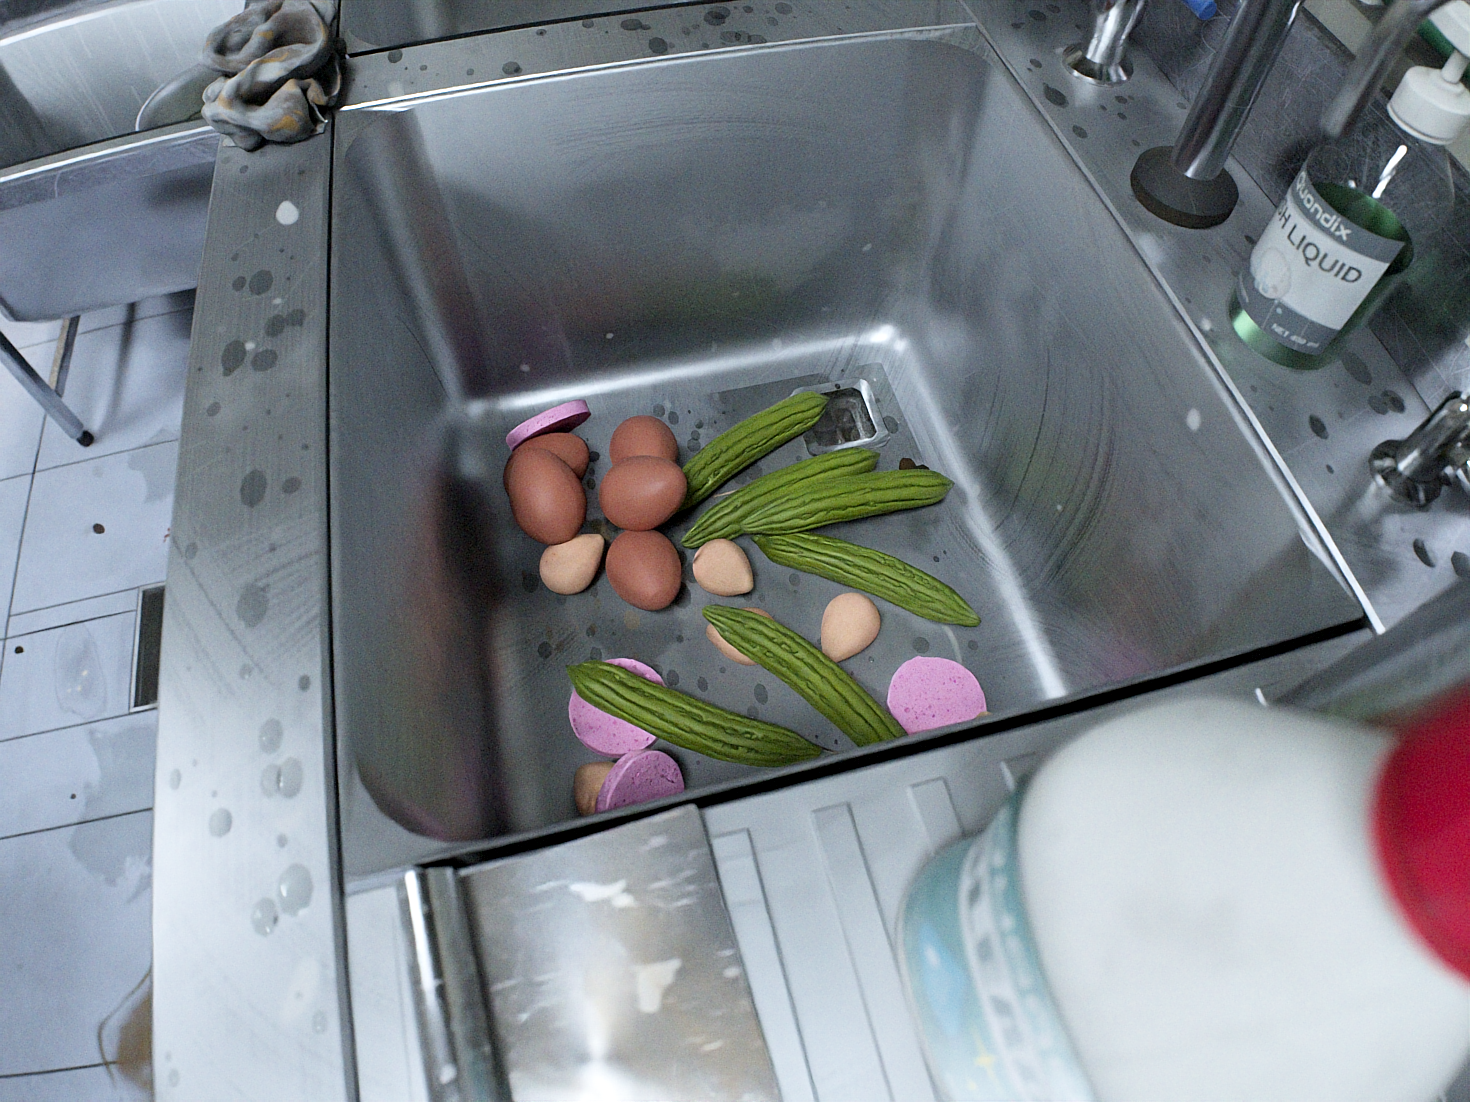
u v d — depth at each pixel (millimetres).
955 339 765
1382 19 230
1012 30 621
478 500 756
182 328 1635
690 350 828
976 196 673
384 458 509
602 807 576
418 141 588
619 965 312
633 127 624
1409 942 102
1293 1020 117
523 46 598
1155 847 141
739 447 755
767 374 841
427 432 654
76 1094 995
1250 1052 123
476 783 570
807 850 340
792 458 793
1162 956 136
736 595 724
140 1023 1044
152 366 1587
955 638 708
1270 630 426
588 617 711
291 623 377
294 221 505
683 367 835
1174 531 518
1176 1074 135
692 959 313
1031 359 644
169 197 1170
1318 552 408
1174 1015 134
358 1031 303
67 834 1160
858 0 636
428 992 287
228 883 322
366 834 336
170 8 1275
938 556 746
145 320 1646
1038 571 700
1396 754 107
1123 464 556
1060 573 666
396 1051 301
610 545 745
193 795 338
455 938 300
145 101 1386
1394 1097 116
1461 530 414
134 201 1158
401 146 585
